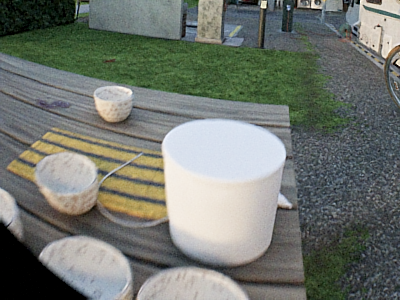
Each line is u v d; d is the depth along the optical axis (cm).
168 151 26.9
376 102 293.2
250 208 25.0
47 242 19.4
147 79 305.3
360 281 77.5
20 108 49.1
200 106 73.6
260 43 533.9
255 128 35.0
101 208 29.4
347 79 375.1
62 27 502.5
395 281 74.2
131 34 534.2
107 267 18.4
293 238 30.8
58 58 315.7
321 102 290.3
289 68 413.9
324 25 953.2
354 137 214.7
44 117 49.4
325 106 279.9
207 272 18.8
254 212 25.3
